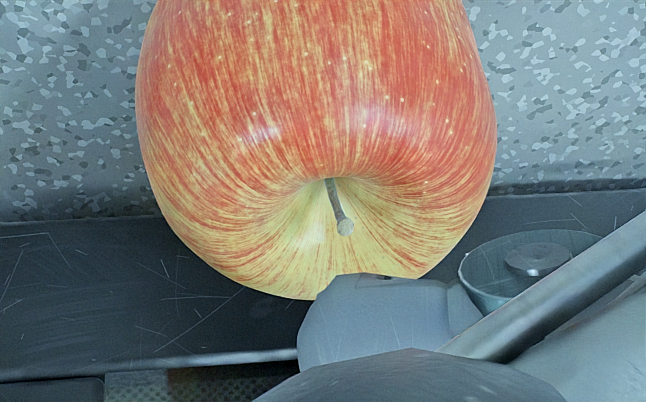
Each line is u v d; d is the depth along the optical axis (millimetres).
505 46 242
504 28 237
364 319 85
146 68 185
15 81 232
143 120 185
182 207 179
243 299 236
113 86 237
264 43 167
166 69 178
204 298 236
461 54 180
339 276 93
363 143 166
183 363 224
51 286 236
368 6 170
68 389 218
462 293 84
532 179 284
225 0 175
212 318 232
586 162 281
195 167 172
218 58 170
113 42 227
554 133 270
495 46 242
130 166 260
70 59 229
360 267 195
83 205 270
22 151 251
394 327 84
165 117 177
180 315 232
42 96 237
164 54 179
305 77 164
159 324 230
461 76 177
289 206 186
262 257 188
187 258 243
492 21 235
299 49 165
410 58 169
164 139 177
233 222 176
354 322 85
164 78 178
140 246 245
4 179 258
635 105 265
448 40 178
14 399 215
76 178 261
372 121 165
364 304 86
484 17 234
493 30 237
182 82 174
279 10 170
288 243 190
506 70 249
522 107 260
